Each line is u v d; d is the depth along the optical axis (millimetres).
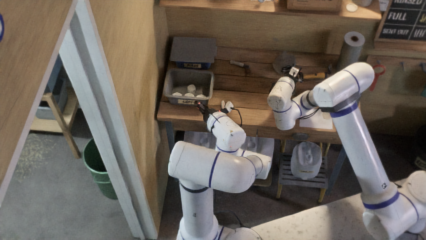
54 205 3348
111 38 1836
